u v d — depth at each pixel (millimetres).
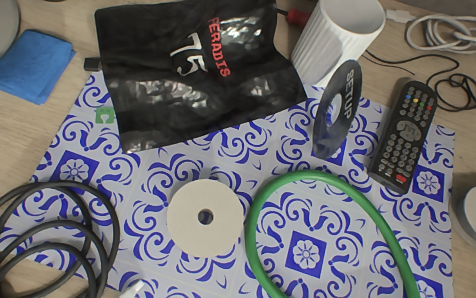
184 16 445
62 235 333
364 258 366
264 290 340
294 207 376
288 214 372
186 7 452
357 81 312
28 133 367
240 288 338
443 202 404
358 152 413
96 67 397
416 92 437
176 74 392
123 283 325
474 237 387
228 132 399
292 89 417
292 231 366
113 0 447
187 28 431
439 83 473
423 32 504
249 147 395
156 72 382
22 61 381
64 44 394
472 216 378
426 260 375
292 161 396
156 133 382
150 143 377
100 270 326
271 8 408
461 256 384
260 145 398
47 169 354
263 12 407
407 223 388
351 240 371
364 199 378
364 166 407
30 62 382
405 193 384
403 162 393
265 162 391
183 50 404
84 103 387
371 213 375
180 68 407
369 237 376
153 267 334
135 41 422
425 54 489
